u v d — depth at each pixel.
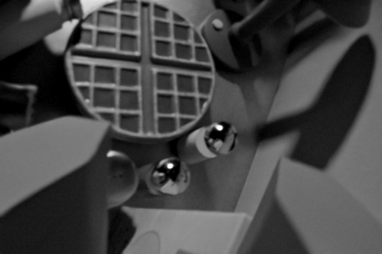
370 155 0.231
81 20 0.299
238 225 0.121
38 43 0.311
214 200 0.361
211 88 0.349
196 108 0.334
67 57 0.284
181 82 0.335
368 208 0.206
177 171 0.253
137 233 0.218
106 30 0.309
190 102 0.335
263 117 0.423
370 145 0.237
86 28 0.299
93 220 0.062
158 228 0.190
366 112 0.261
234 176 0.380
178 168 0.255
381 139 0.229
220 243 0.123
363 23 0.262
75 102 0.287
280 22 0.491
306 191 0.055
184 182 0.255
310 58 0.410
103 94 0.294
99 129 0.066
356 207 0.054
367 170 0.226
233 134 0.287
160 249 0.167
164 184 0.250
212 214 0.145
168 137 0.312
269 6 0.332
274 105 0.431
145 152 0.337
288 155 0.338
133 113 0.301
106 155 0.073
